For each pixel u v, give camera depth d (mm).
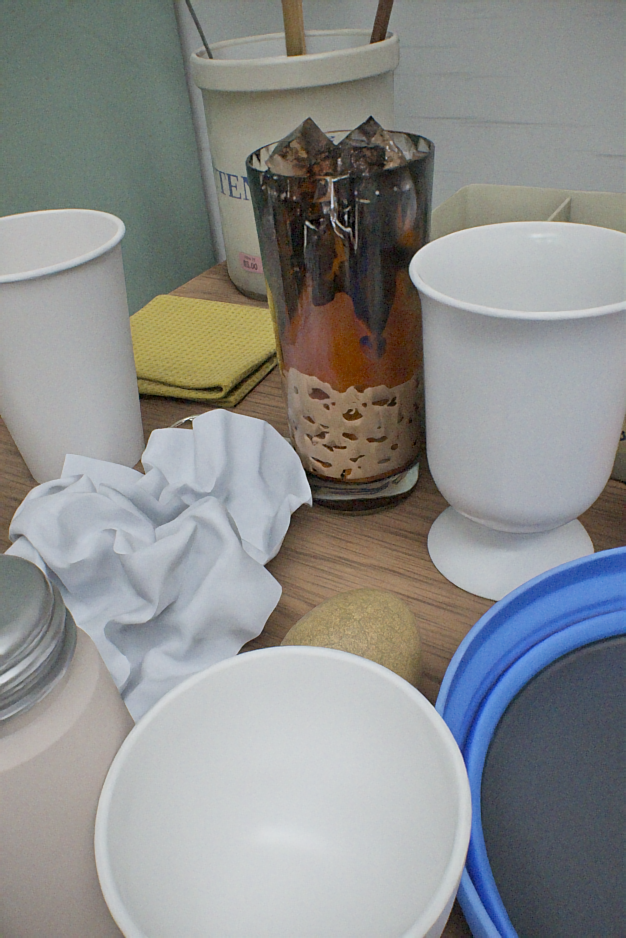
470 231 275
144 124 642
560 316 213
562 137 556
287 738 211
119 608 270
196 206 725
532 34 530
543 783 226
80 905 182
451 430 259
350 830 209
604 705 246
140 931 144
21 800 160
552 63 534
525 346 224
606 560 262
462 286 280
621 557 262
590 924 194
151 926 168
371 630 225
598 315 213
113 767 173
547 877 205
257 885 202
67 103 570
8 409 348
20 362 325
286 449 338
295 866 206
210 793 205
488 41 547
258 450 357
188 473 359
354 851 206
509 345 226
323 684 201
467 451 258
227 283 584
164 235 696
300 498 325
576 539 300
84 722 165
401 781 198
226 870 202
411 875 190
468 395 245
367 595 236
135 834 178
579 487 259
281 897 200
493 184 600
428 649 276
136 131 636
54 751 160
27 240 371
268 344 463
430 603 294
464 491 269
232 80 456
